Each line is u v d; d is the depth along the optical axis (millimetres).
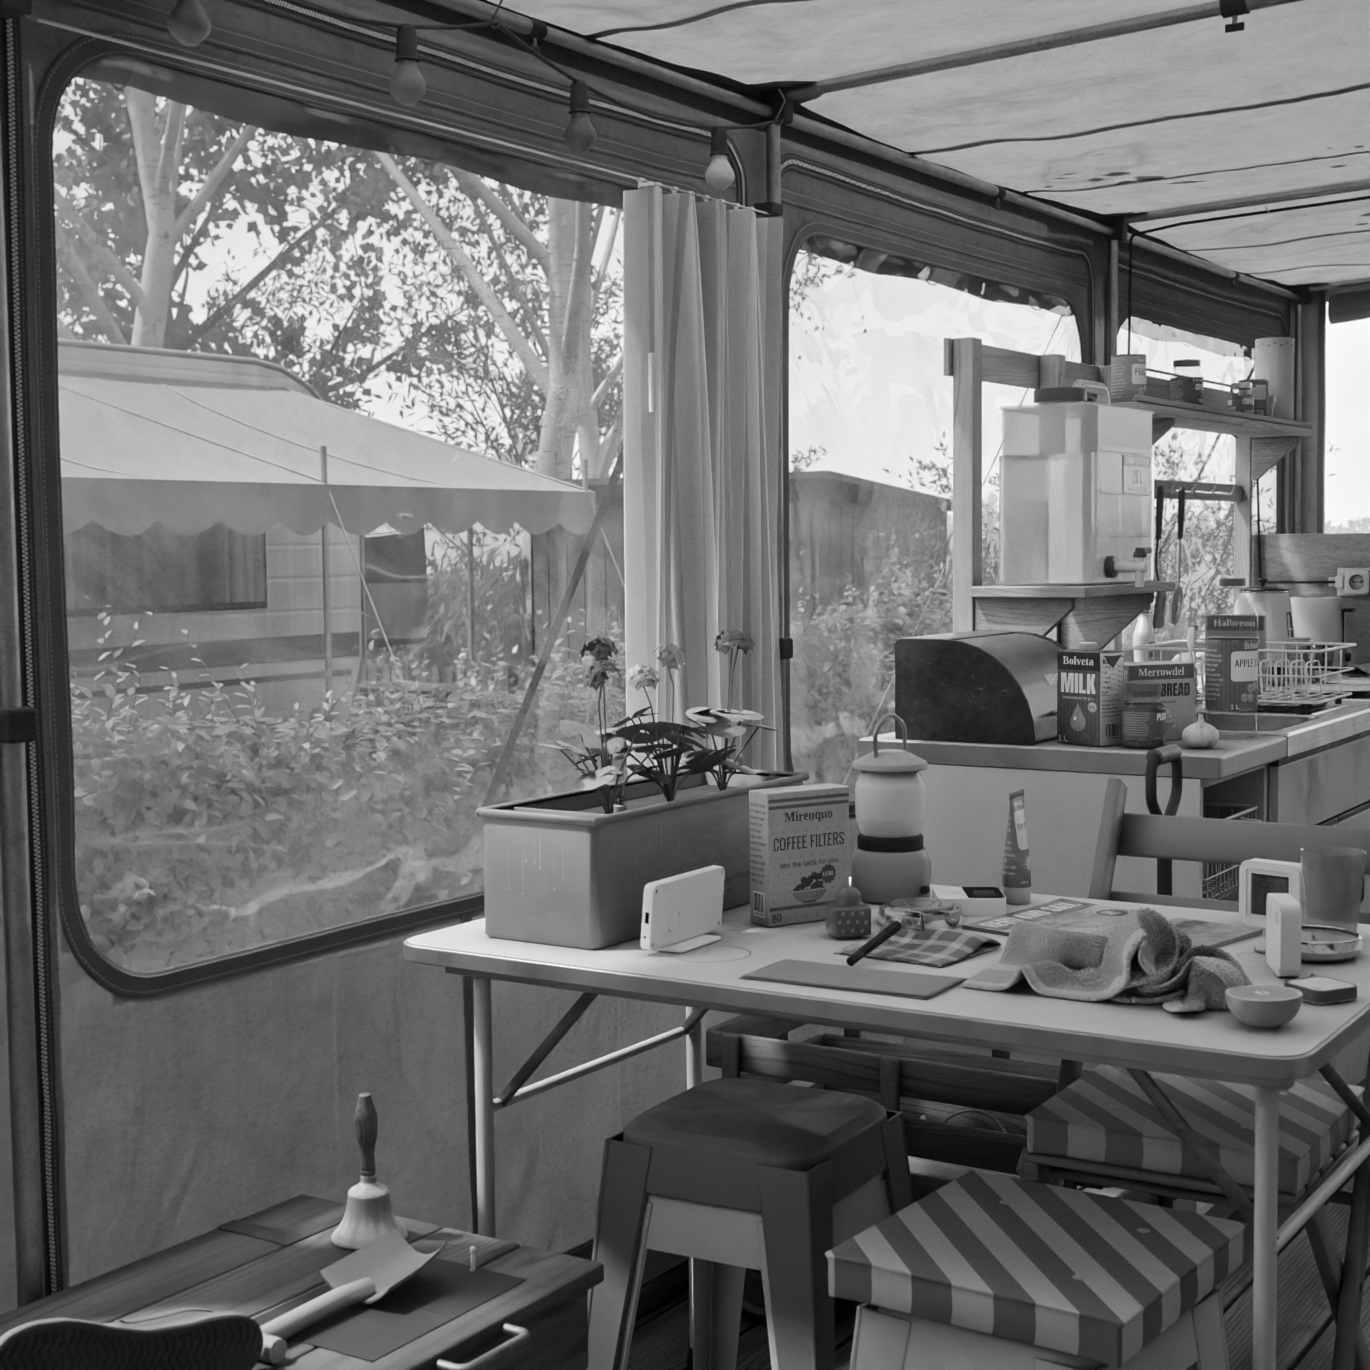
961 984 2101
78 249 25938
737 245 3051
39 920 2048
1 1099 2018
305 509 6872
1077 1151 2335
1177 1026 1909
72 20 2053
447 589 21198
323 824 5821
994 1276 1953
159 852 4929
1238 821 2611
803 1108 2456
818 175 3386
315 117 2386
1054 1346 1880
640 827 2359
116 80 2155
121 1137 2164
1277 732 3435
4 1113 2021
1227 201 4321
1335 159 3763
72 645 8244
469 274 15691
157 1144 2208
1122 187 3996
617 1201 2392
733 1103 2481
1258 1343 1910
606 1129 2958
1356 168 3960
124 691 8480
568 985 2303
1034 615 3659
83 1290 2009
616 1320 2390
